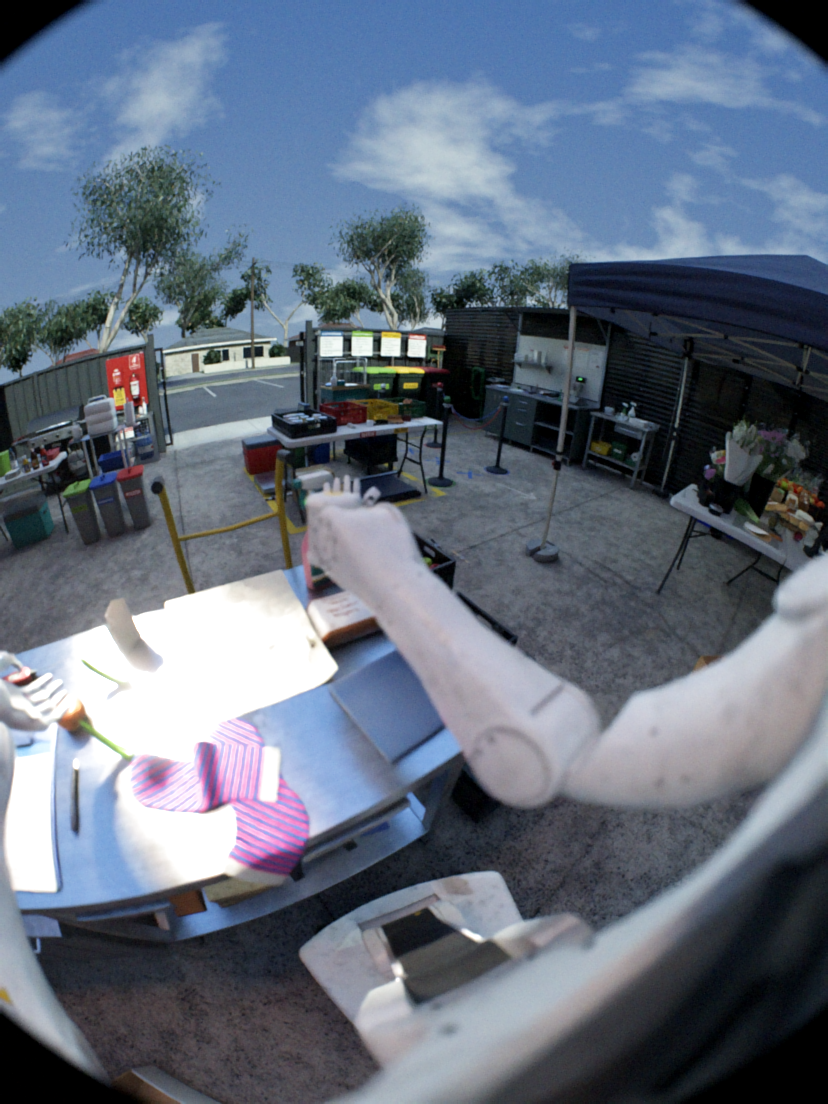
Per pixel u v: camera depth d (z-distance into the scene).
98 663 0.522
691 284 1.176
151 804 0.327
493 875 0.626
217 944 0.510
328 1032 0.300
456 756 0.485
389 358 6.632
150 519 2.821
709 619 2.032
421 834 0.847
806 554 1.439
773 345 2.182
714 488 1.940
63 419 3.110
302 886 0.661
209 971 0.406
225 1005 0.304
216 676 0.562
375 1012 0.096
